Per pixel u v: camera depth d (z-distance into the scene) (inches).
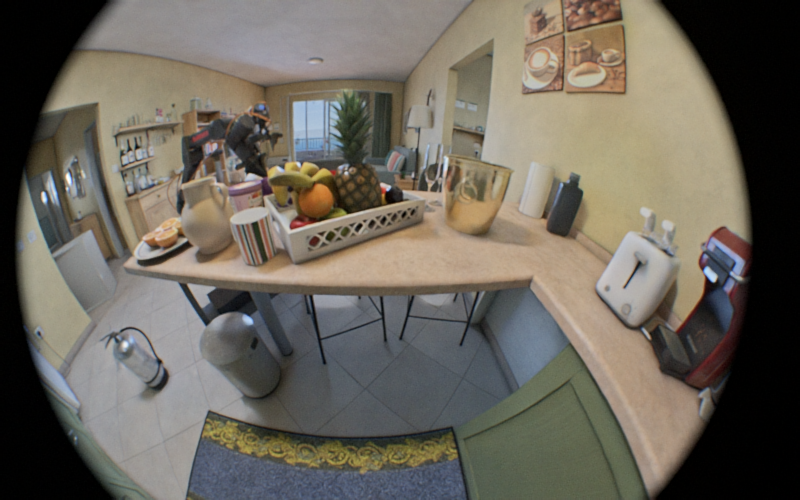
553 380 10.89
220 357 22.25
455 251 17.76
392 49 86.97
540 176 26.08
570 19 10.39
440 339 47.88
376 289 13.83
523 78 27.79
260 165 22.10
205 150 83.57
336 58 100.70
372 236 18.96
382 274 14.39
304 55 89.53
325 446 24.30
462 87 83.37
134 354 17.36
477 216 19.33
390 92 157.42
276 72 111.50
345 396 34.07
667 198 7.57
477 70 77.53
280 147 180.80
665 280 5.44
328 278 13.59
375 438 26.67
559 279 14.44
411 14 48.97
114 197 33.57
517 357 34.73
